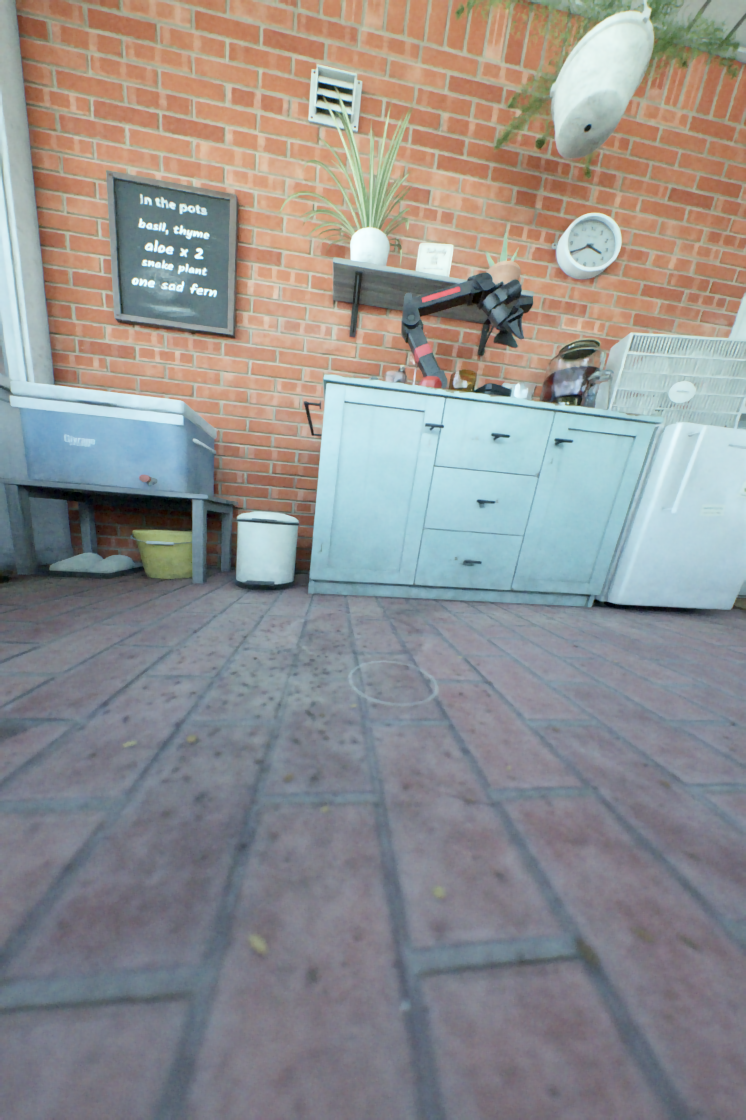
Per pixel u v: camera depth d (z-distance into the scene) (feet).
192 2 3.168
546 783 1.000
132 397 2.980
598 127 2.798
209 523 4.466
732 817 0.925
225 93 3.367
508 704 1.468
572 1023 0.505
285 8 3.250
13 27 3.051
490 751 1.130
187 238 3.590
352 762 1.029
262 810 0.839
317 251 3.788
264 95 3.394
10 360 3.452
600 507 3.454
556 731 1.274
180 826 0.777
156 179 3.417
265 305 3.874
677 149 3.888
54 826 0.754
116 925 0.583
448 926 0.618
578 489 3.377
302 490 4.479
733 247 4.220
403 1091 0.432
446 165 3.698
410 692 1.498
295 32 3.298
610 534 3.521
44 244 3.528
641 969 0.575
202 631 2.093
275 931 0.591
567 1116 0.423
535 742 1.197
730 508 3.412
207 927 0.590
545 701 1.509
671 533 3.419
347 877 0.690
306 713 1.274
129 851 0.711
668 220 4.074
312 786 0.923
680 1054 0.482
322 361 4.090
